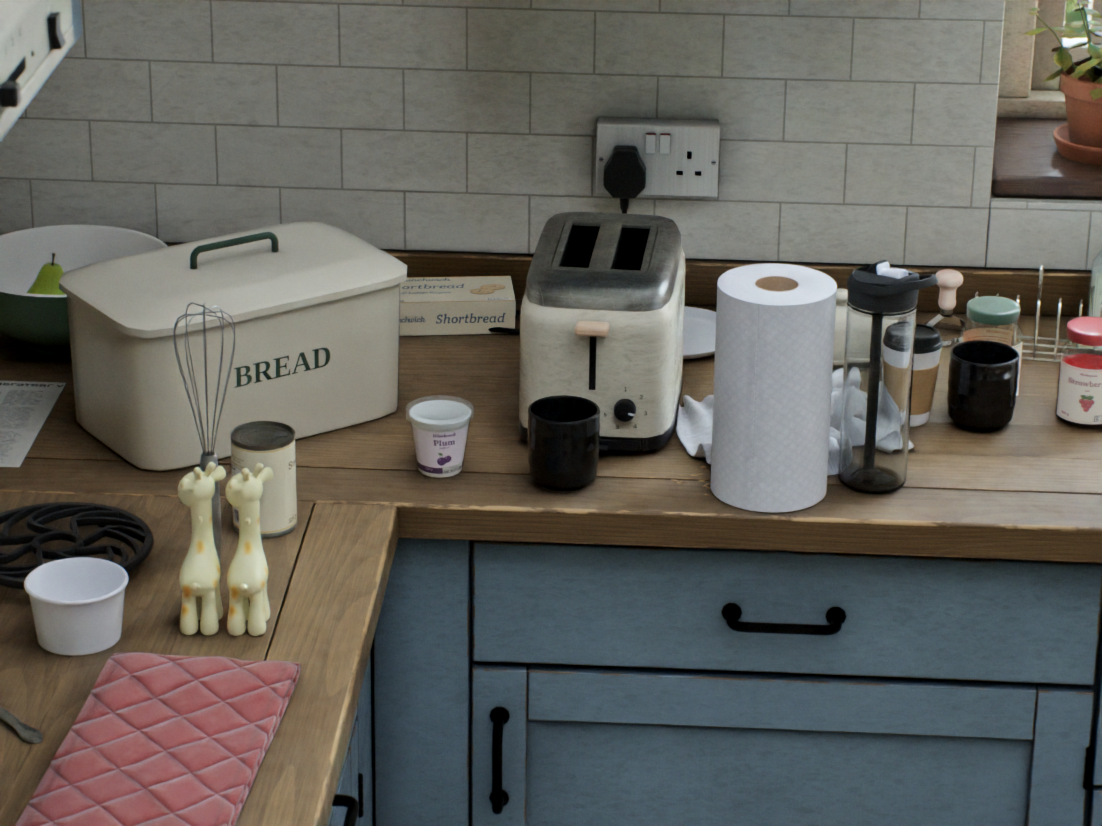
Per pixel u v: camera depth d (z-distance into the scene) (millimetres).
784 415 3041
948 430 3293
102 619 2762
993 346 3313
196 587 2777
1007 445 3256
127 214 3646
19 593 2888
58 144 3617
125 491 3111
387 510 3076
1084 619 3139
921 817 3251
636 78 3547
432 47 3545
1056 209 3582
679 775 3247
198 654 2774
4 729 2639
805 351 3020
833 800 3248
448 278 3597
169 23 3551
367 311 3235
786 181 3586
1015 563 3119
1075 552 3072
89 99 3593
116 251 3580
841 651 3169
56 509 3023
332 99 3577
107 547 2935
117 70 3577
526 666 3208
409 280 3588
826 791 3245
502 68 3551
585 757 3244
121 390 3148
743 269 3090
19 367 3426
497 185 3607
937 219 3595
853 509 3095
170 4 3542
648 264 3211
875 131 3557
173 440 3147
